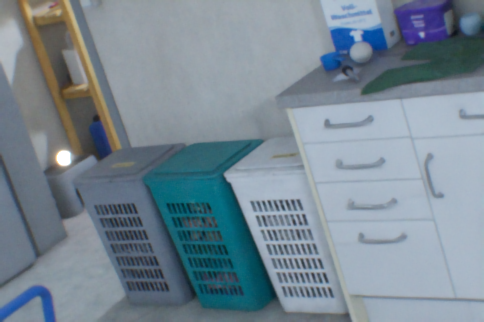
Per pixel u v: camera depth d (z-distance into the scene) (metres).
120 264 4.804
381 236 3.737
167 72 4.625
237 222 4.273
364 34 3.832
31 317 5.002
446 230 3.580
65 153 6.253
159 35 4.566
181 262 4.622
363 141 3.618
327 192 3.789
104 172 4.582
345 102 3.545
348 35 3.866
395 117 3.511
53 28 6.460
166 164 4.431
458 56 3.476
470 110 3.352
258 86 4.387
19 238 5.544
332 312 4.174
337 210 3.797
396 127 3.525
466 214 3.512
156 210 4.506
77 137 6.487
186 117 4.670
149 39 4.605
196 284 4.511
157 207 4.511
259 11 4.235
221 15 4.345
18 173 5.625
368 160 3.638
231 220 4.251
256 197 4.111
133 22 4.616
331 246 3.878
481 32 3.662
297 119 3.732
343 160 3.695
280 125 4.406
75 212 6.110
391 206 3.663
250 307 4.392
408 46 3.770
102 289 5.053
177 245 4.466
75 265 5.430
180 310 4.602
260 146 4.314
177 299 4.634
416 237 3.658
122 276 4.747
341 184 3.741
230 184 4.241
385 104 3.512
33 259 5.602
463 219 3.526
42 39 6.395
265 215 4.128
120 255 4.692
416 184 3.572
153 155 4.596
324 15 4.079
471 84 3.267
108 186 4.526
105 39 4.745
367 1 3.775
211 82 4.514
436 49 3.619
